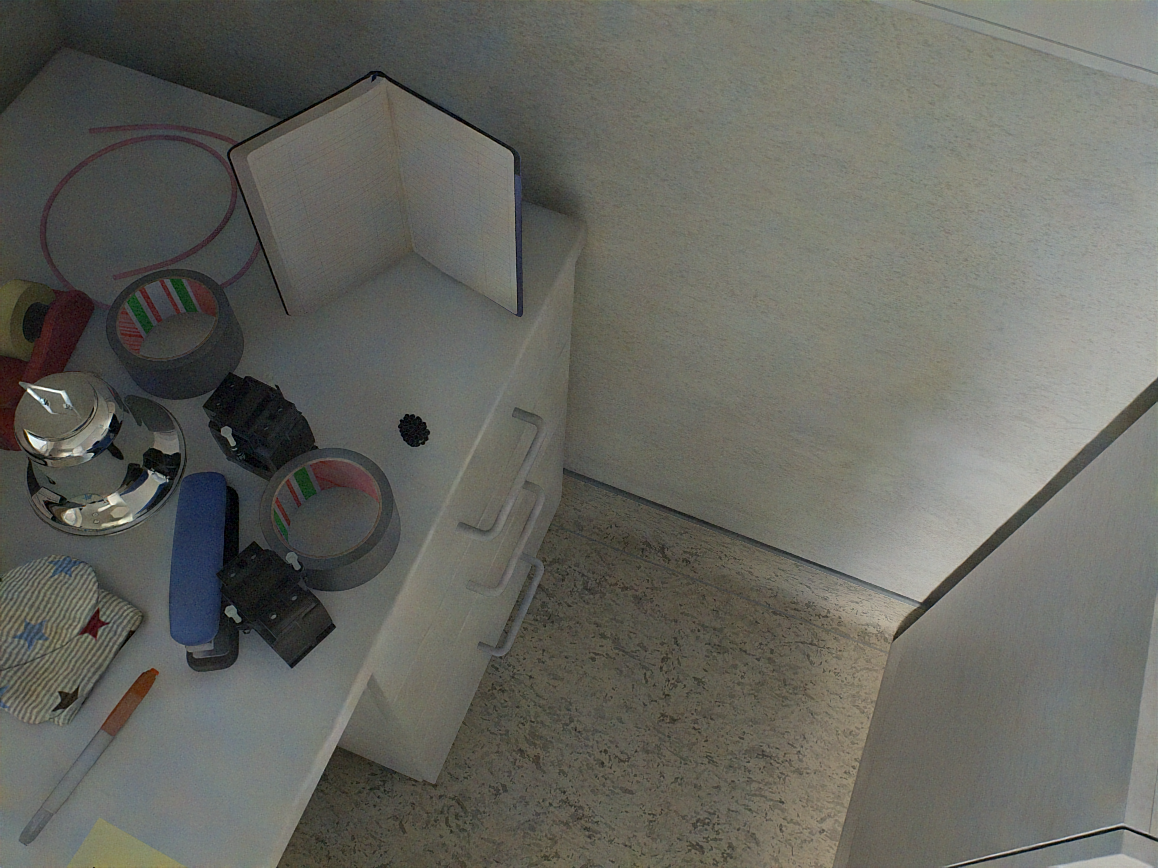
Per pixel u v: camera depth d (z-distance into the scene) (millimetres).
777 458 1292
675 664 1536
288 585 708
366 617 787
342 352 894
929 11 652
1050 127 742
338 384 880
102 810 716
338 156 783
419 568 821
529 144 973
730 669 1535
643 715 1499
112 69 1037
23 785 722
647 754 1474
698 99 847
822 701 1519
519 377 971
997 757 957
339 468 805
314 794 1431
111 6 1033
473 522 1005
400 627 872
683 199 956
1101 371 937
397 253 928
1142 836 684
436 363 893
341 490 835
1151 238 791
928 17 657
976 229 851
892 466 1206
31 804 716
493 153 747
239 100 1086
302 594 706
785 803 1450
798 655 1549
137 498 805
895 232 889
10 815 712
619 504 1586
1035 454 1081
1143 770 702
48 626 756
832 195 881
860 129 810
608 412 1358
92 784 724
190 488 782
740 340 1110
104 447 757
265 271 930
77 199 960
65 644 751
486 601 1237
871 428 1156
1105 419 991
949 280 913
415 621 918
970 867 926
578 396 1352
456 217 844
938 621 1340
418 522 825
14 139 990
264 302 915
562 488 1617
